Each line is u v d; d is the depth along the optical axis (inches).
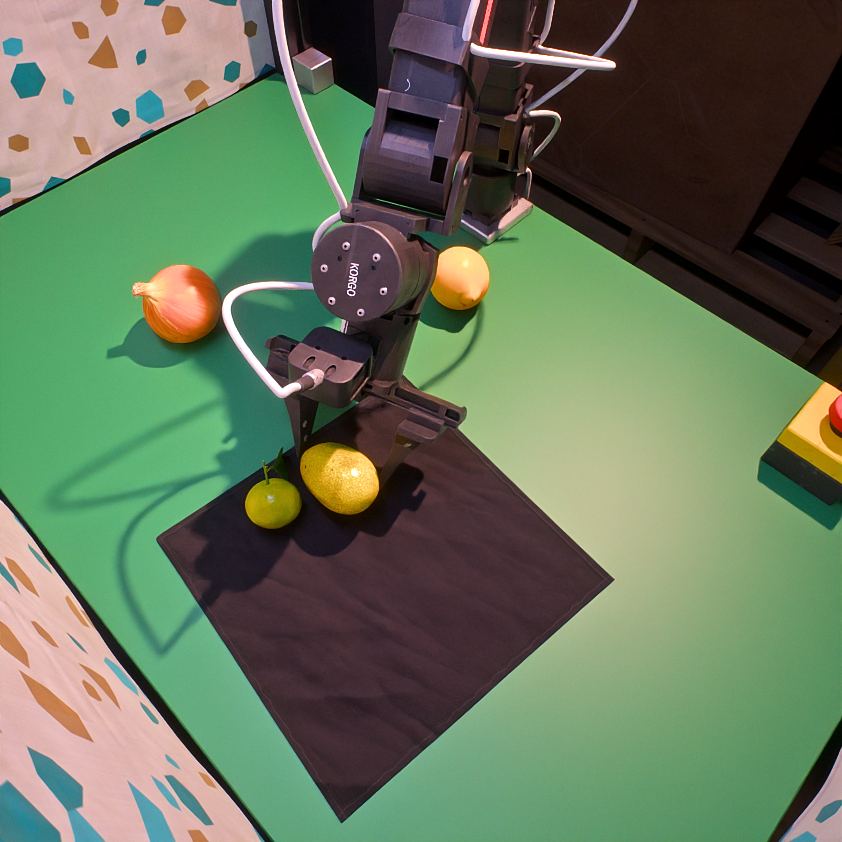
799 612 20.86
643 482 23.23
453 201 18.15
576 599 21.02
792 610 20.89
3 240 29.45
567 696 19.54
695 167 59.82
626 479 23.29
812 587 21.28
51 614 16.83
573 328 26.87
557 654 20.17
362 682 19.70
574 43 59.90
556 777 18.44
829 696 19.56
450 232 18.65
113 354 26.13
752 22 49.37
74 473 23.37
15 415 24.64
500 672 19.86
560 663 20.03
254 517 21.05
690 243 64.35
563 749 18.81
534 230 29.85
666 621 20.70
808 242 64.46
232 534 22.15
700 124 56.98
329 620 20.66
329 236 16.54
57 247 29.23
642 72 57.44
